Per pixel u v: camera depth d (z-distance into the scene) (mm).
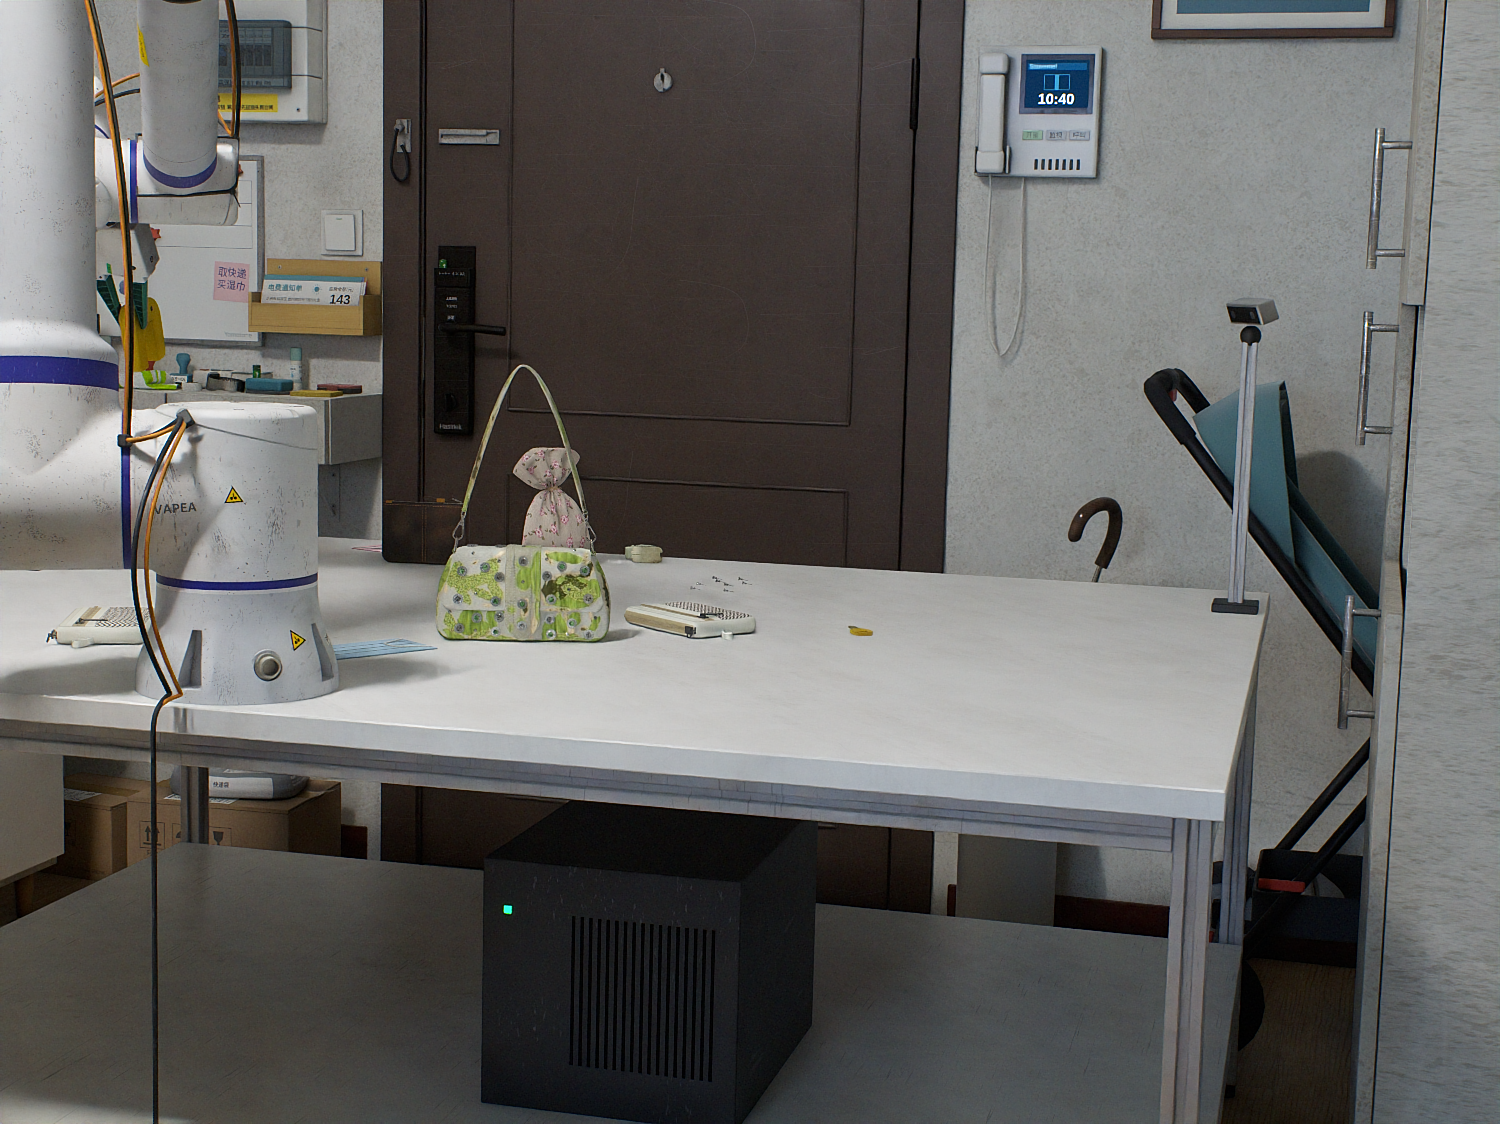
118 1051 2631
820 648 2570
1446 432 2265
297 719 2110
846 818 1995
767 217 3965
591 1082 2457
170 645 2166
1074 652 2589
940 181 3862
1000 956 3086
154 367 4332
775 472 4018
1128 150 3782
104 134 2732
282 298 4179
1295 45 3689
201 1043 2664
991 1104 2531
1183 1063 1952
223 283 4255
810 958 2746
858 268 3932
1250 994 3320
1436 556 2283
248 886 3337
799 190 3944
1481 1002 2325
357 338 4208
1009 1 3806
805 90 3919
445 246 4133
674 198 4008
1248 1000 3322
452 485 4192
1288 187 3719
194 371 4190
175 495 2130
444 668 2379
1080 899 3949
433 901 3282
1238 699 2321
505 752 2060
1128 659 2551
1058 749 2047
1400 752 2316
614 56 4006
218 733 2133
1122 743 2082
